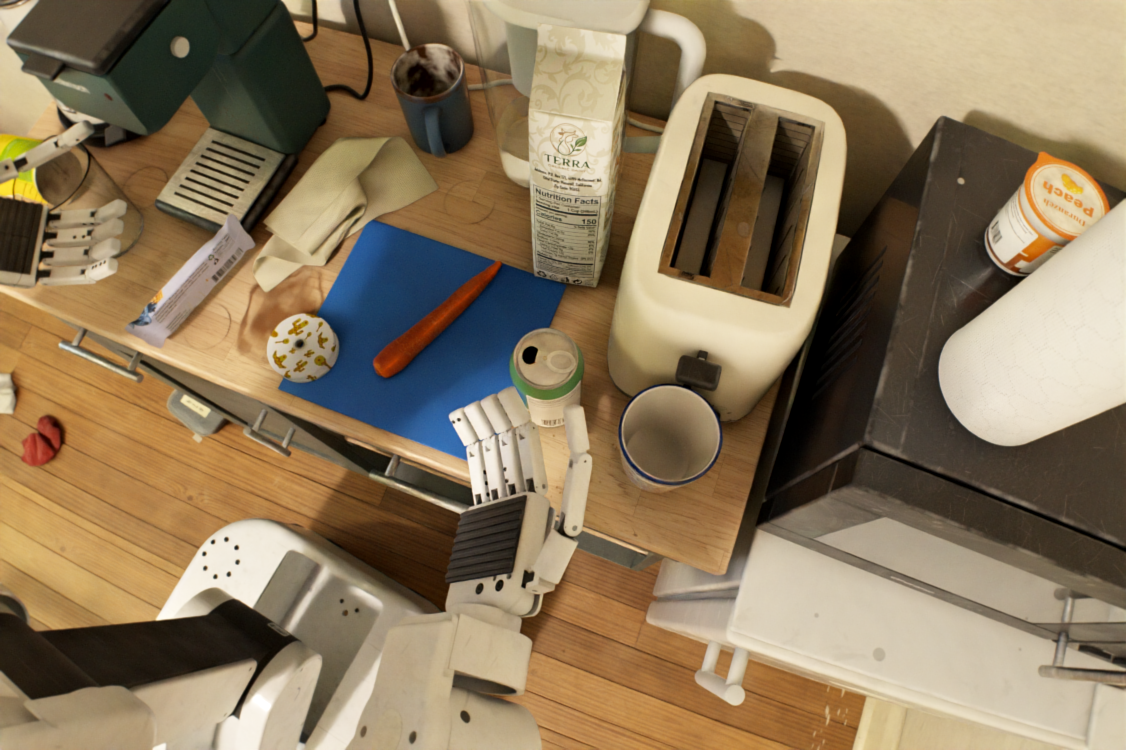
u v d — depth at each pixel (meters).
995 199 0.494
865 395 0.465
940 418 0.437
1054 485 0.423
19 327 1.649
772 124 0.531
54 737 0.399
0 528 1.479
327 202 0.710
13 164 0.537
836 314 0.647
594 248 0.624
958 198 0.493
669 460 0.630
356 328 0.673
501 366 0.662
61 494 1.509
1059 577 0.428
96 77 0.460
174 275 0.637
